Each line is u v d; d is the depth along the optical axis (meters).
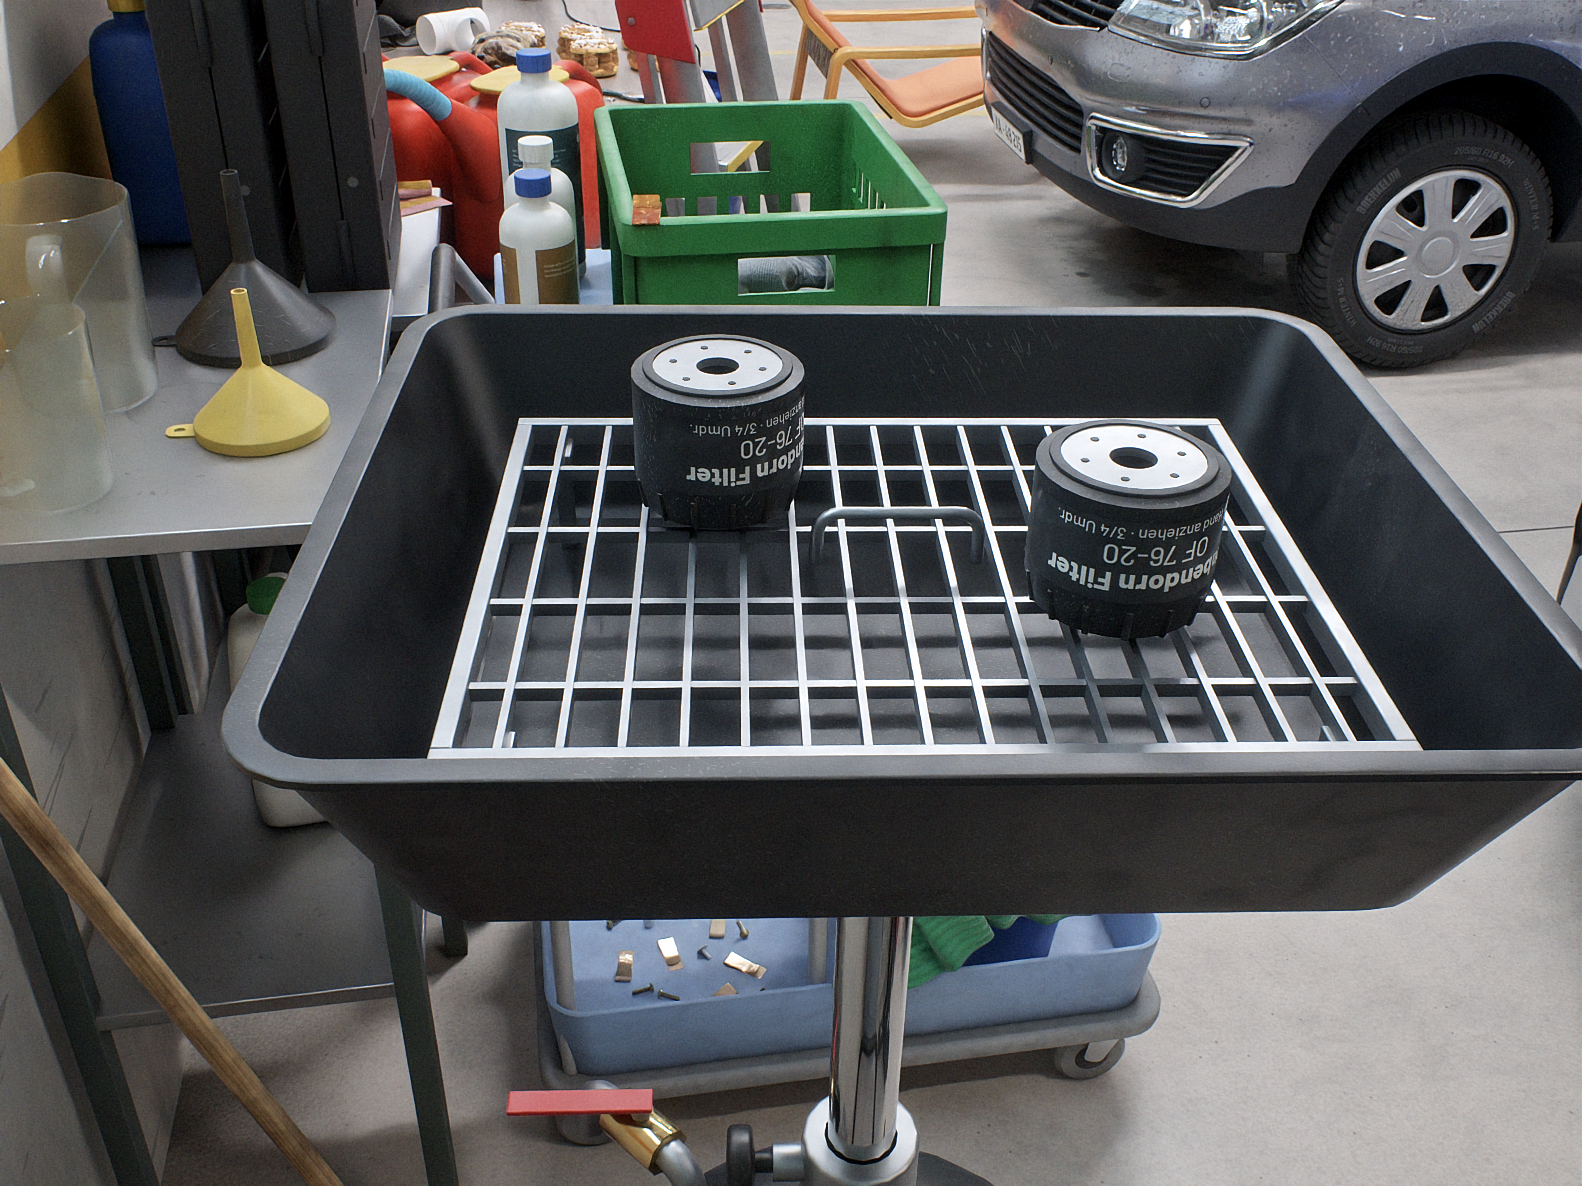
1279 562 0.680
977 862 0.534
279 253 1.704
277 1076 2.022
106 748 1.797
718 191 1.723
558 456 0.741
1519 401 3.920
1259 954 2.245
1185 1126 1.981
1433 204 3.777
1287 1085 2.041
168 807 1.793
